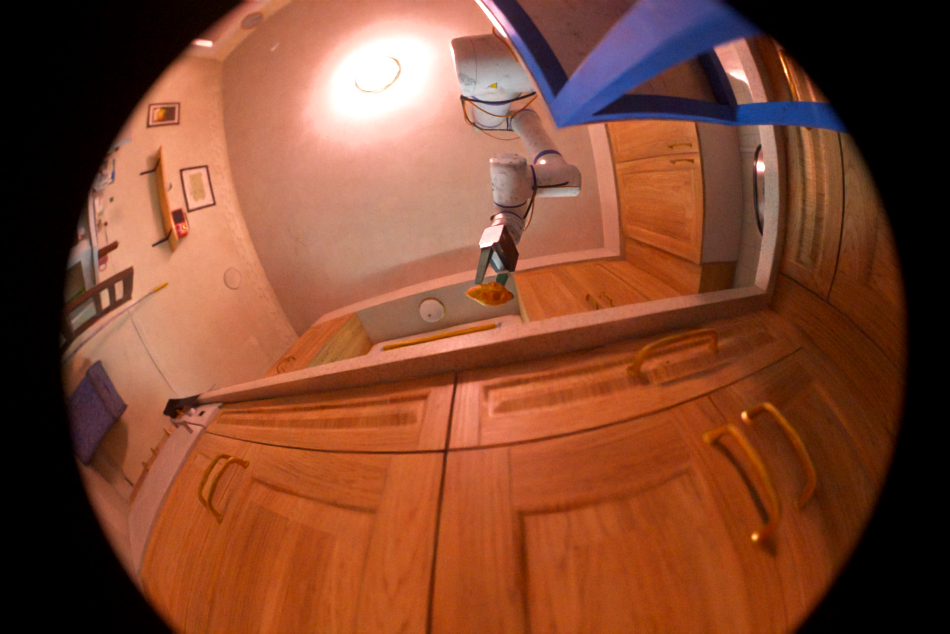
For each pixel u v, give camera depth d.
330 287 1.846
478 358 0.355
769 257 0.221
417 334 1.818
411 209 1.509
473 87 0.279
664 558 0.099
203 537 0.108
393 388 0.366
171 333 0.678
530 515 0.176
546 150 0.528
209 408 0.455
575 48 0.124
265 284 1.710
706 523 0.106
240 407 0.438
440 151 1.262
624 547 0.122
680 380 0.236
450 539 0.163
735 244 0.628
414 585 0.127
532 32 0.102
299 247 1.598
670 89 0.132
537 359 0.345
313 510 0.199
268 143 0.956
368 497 0.209
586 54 0.128
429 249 1.696
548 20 0.093
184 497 0.162
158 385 0.523
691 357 0.260
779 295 0.232
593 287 1.129
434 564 0.148
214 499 0.183
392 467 0.241
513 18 0.087
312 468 0.250
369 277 1.812
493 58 0.209
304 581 0.115
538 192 0.543
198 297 0.936
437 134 1.183
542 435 0.239
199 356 0.940
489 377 0.338
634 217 1.123
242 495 0.205
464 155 1.286
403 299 1.664
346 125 1.049
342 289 1.864
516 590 0.116
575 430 0.232
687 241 0.755
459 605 0.110
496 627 0.090
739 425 0.153
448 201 1.485
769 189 0.152
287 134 0.964
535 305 1.096
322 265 1.719
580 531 0.149
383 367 0.368
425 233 1.622
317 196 1.363
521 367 0.339
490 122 0.610
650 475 0.164
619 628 0.065
